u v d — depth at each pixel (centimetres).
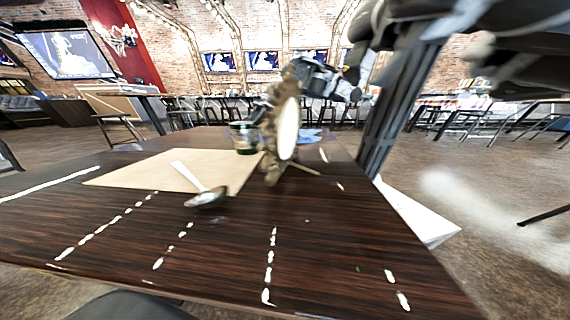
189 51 550.9
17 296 56.4
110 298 28.7
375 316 9.6
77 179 27.2
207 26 527.3
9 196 22.5
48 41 476.4
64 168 31.9
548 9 7.5
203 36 545.4
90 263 13.0
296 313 9.9
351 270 12.2
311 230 16.0
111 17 493.2
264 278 11.8
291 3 479.2
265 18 505.0
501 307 51.7
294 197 21.5
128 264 12.9
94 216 18.4
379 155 41.1
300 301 10.4
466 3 6.4
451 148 214.6
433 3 6.8
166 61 602.5
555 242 74.5
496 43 12.7
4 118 402.9
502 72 16.0
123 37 482.7
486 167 155.1
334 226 16.5
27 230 16.5
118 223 17.3
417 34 8.6
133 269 12.5
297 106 25.5
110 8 490.0
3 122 400.6
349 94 40.3
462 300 10.3
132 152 41.4
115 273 12.2
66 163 34.5
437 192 115.1
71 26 446.1
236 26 522.4
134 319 25.9
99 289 58.1
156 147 45.6
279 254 13.6
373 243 14.5
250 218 17.7
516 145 224.2
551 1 7.1
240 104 413.8
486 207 98.8
